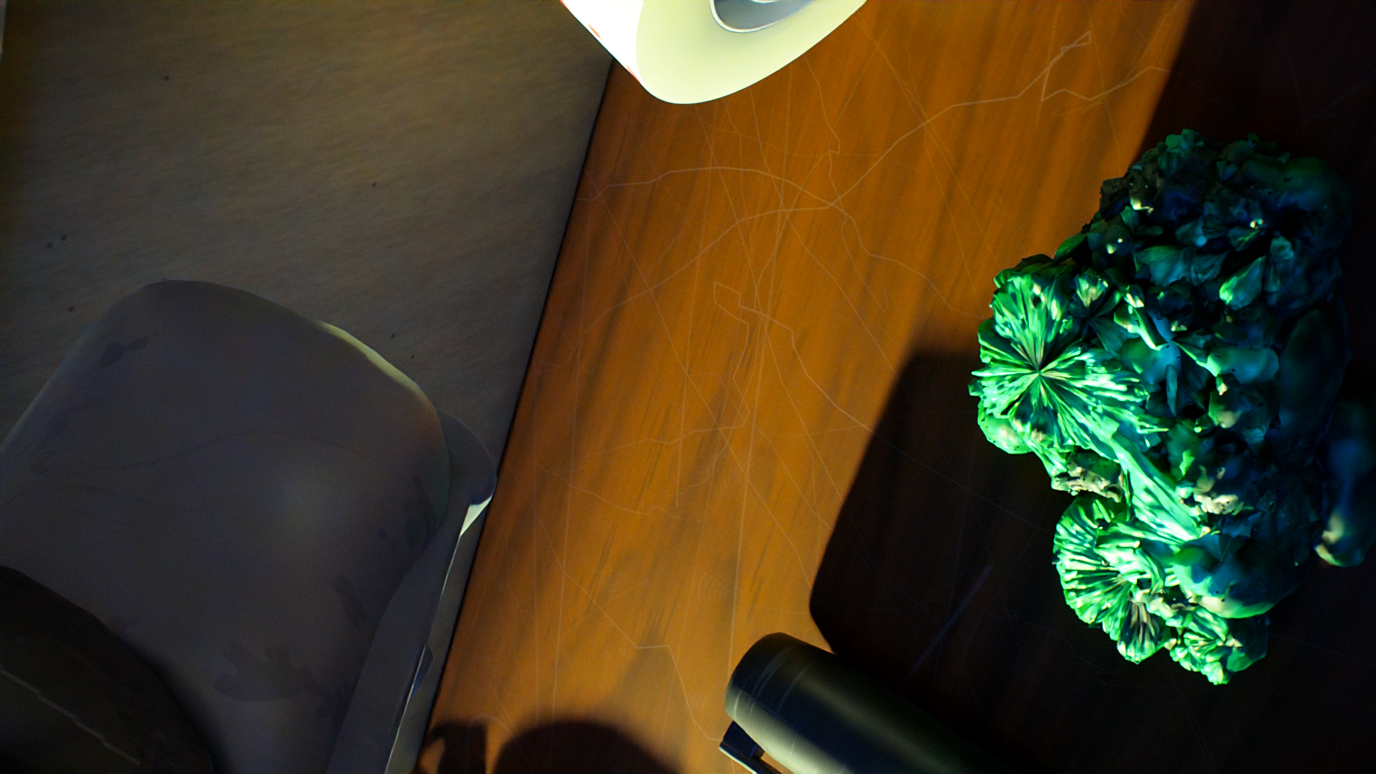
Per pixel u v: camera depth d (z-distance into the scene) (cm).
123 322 6.0
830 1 23.2
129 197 21.2
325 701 5.2
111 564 5.2
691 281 27.6
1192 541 21.0
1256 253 20.5
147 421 5.7
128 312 6.0
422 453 6.2
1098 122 23.3
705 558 28.8
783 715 26.6
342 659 5.4
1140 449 21.1
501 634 31.9
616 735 31.0
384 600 5.7
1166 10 22.4
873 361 26.1
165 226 21.9
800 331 26.7
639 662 30.2
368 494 5.9
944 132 24.5
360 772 5.2
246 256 23.2
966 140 24.4
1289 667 23.8
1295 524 21.5
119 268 21.7
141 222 21.5
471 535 31.1
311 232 23.9
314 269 24.3
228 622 5.1
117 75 20.1
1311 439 21.4
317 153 23.2
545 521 30.6
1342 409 21.5
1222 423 20.3
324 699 5.2
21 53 19.0
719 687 29.4
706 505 28.5
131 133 20.7
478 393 28.9
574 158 27.6
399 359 26.8
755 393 27.4
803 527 27.6
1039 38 23.4
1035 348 21.7
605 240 28.3
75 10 19.2
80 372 5.9
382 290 25.7
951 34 24.1
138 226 21.5
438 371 27.8
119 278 21.7
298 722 5.0
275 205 23.1
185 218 22.0
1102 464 21.9
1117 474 21.8
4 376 21.2
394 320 26.2
